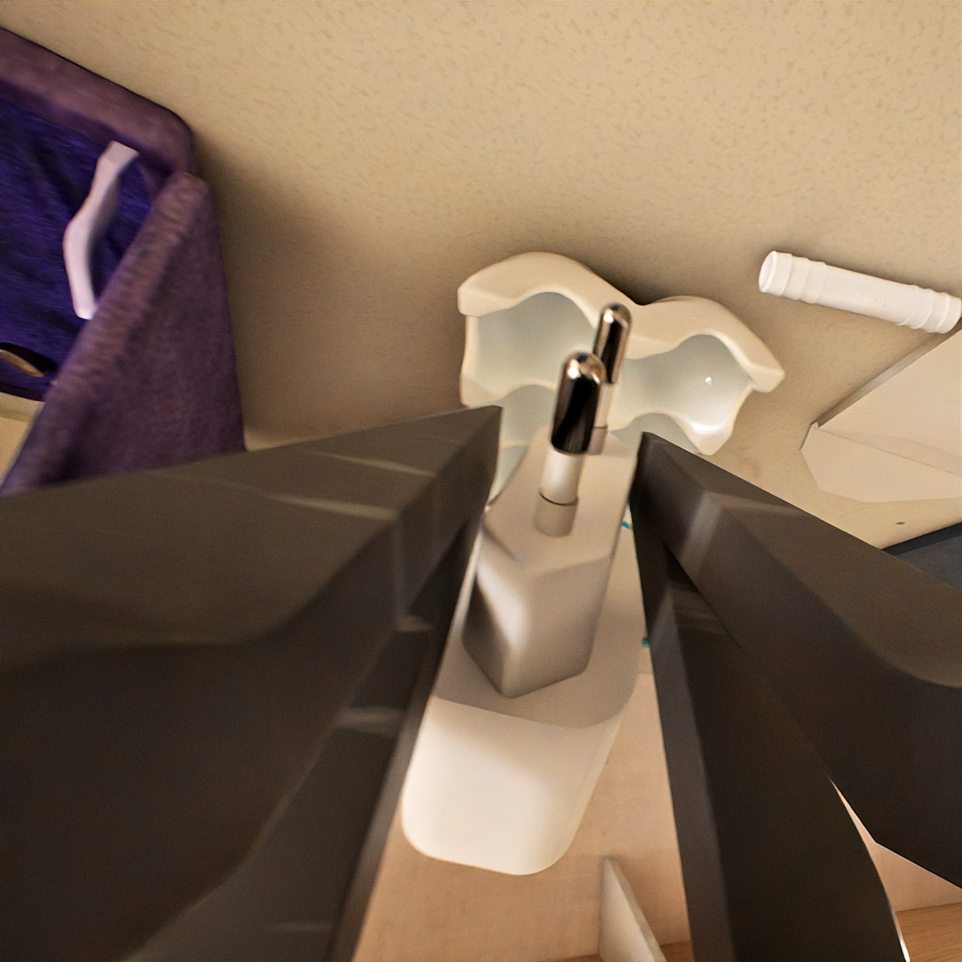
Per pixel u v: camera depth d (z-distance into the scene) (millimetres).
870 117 137
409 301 205
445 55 128
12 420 294
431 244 180
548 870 623
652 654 68
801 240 172
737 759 55
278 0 120
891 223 165
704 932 51
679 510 63
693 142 145
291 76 134
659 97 135
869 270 182
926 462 304
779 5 117
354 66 131
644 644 589
